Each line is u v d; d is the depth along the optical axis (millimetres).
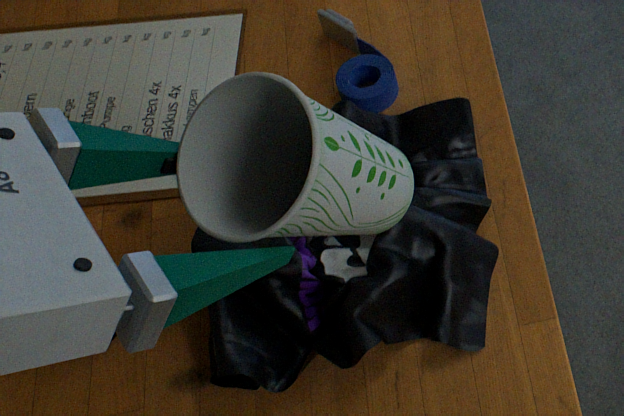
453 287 708
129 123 847
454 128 820
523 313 735
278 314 710
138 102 861
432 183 777
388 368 709
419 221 706
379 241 697
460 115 826
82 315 328
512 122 1912
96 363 714
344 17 886
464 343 710
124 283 339
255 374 666
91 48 901
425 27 918
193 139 434
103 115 853
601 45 2035
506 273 756
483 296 736
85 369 711
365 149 455
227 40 906
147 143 423
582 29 2063
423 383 702
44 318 316
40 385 704
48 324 320
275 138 475
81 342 338
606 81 1974
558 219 1774
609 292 1681
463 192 758
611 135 1890
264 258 406
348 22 881
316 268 722
